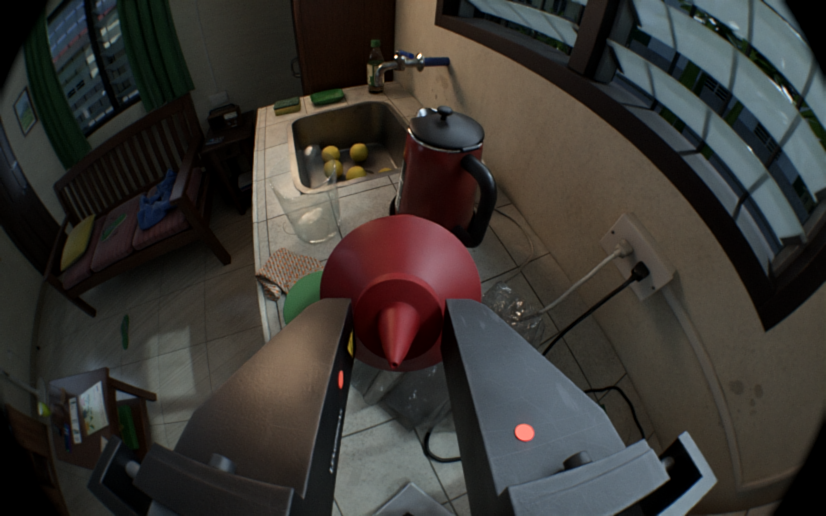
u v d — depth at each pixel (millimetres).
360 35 824
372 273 108
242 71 1196
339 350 76
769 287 120
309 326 82
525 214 583
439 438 330
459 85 643
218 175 1320
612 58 304
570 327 341
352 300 109
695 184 215
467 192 425
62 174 702
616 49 268
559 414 52
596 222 404
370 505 264
